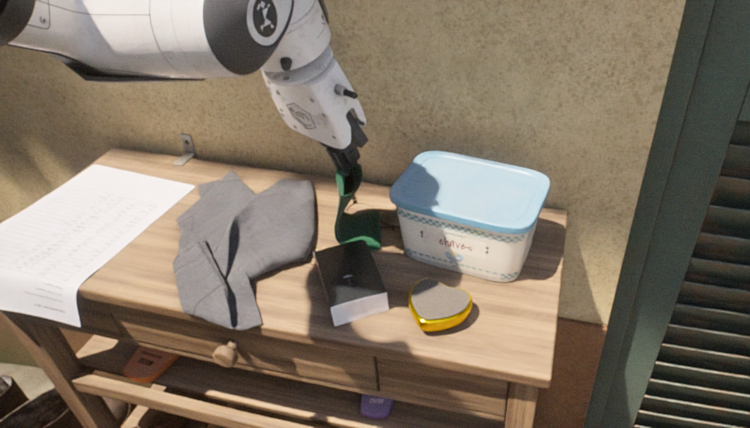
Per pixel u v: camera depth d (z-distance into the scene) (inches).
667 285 38.56
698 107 30.90
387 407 33.70
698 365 43.52
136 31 16.42
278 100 25.07
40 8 15.12
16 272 28.21
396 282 28.38
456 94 31.35
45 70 36.51
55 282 27.77
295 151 36.08
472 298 27.58
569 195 33.68
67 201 33.23
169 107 36.13
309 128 25.49
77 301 29.44
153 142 38.19
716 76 29.72
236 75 17.67
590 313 38.97
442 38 29.64
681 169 33.28
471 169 29.78
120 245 30.16
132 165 36.66
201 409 33.76
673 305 39.48
